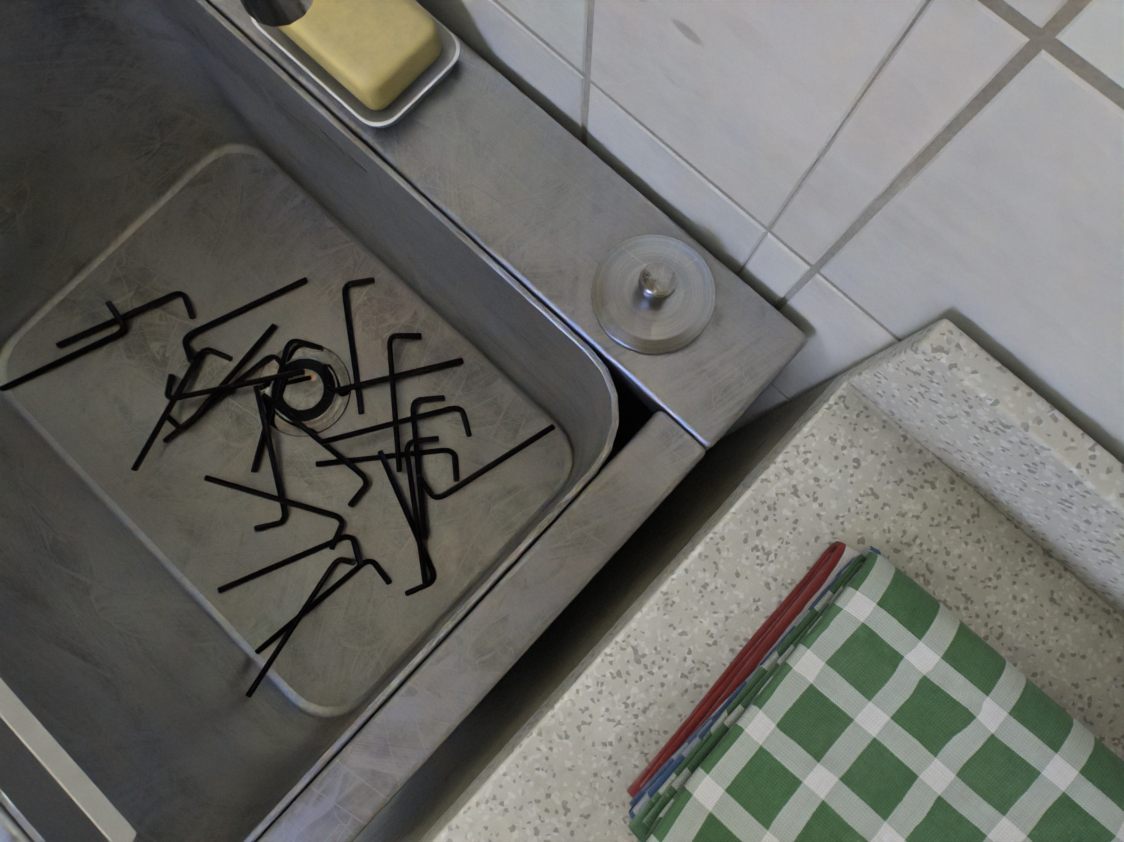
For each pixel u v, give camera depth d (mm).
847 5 198
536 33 339
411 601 592
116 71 536
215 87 571
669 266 333
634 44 286
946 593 313
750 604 314
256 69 414
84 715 402
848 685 268
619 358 353
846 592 271
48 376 628
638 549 504
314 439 603
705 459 606
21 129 512
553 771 304
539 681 407
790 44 225
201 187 654
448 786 386
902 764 264
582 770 304
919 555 316
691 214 363
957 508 319
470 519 602
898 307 293
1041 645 309
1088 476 251
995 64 180
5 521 487
